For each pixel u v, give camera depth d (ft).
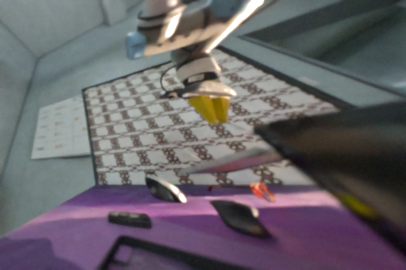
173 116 2.119
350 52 10.050
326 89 1.881
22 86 6.881
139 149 2.054
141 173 1.851
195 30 0.600
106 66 4.915
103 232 0.584
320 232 0.488
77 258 0.431
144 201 1.001
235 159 0.460
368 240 0.431
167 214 0.735
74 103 4.472
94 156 2.306
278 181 1.290
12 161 4.332
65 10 6.922
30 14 7.004
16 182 3.707
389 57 8.777
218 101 0.740
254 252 0.409
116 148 2.232
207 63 0.734
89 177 2.790
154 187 1.111
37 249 0.492
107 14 6.313
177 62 0.872
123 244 0.486
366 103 1.647
